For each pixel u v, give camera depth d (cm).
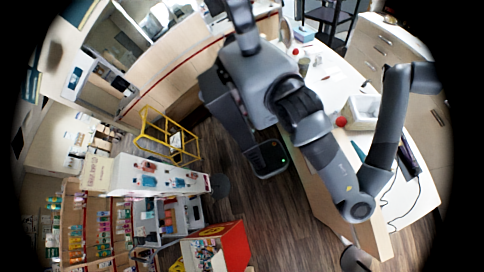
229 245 95.2
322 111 21.5
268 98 28.4
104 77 219.3
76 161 305.5
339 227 56.0
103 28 222.6
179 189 86.3
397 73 12.8
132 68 164.0
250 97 28.8
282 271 111.5
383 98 16.9
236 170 170.8
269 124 43.0
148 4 259.2
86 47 100.2
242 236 128.4
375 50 78.3
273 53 25.2
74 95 142.3
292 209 129.1
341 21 95.6
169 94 243.3
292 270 107.9
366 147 47.1
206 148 203.4
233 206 157.9
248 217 146.2
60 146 258.8
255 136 173.7
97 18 75.8
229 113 38.5
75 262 74.4
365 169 20.8
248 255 122.7
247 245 131.5
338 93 59.6
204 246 101.3
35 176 192.2
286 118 24.4
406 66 11.1
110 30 249.7
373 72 95.5
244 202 153.7
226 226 124.2
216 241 101.3
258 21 147.5
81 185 36.7
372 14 61.1
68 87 124.6
